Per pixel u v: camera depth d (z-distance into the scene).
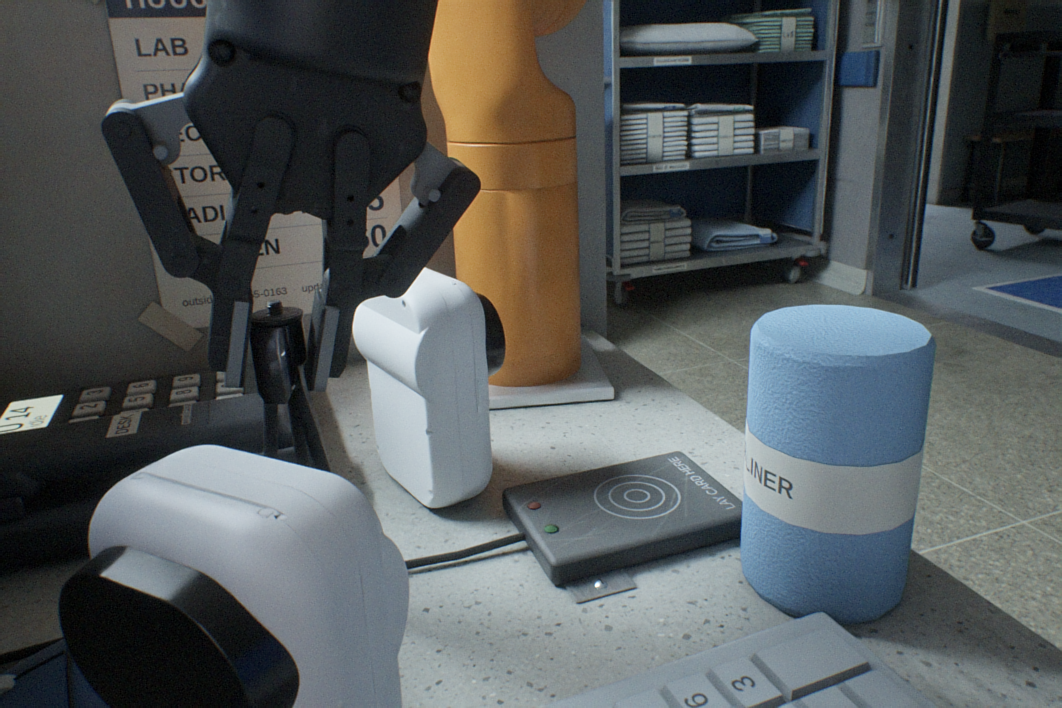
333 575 0.197
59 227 0.570
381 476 0.475
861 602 0.329
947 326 2.989
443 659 0.325
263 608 0.189
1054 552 1.619
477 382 0.412
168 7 0.555
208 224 0.603
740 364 2.690
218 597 0.189
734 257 3.393
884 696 0.277
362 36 0.250
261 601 0.189
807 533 0.325
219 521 0.198
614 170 3.088
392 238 0.326
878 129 3.237
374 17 0.250
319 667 0.198
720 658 0.303
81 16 0.540
